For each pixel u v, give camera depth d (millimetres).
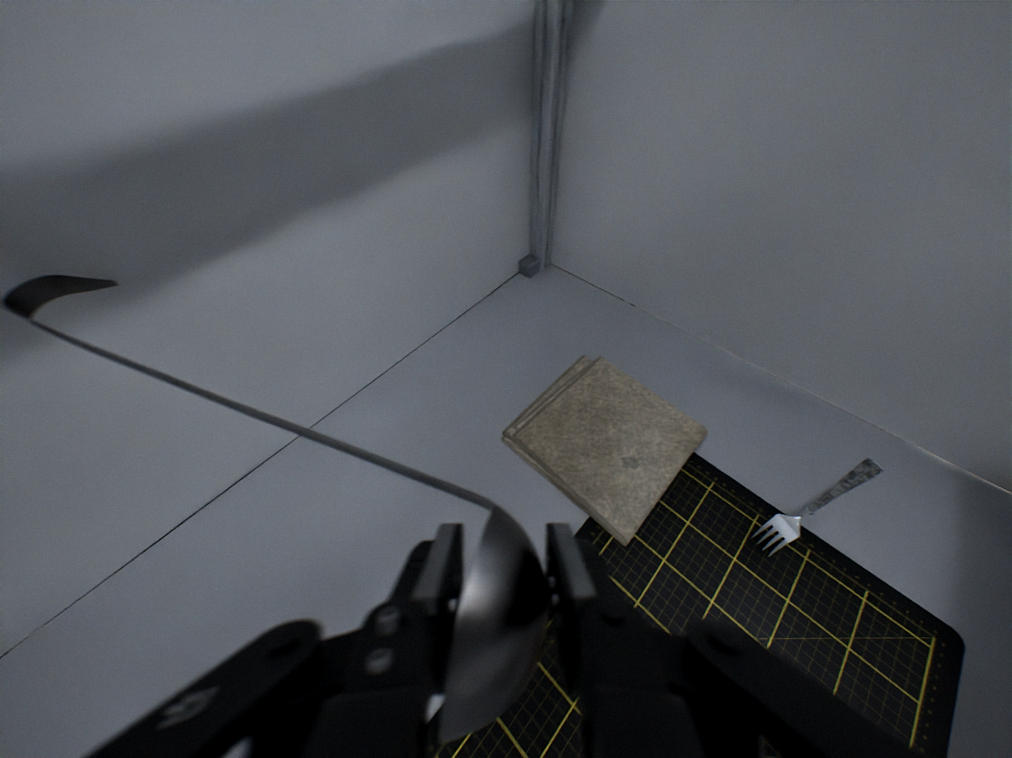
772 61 316
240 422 389
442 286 516
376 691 51
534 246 622
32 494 287
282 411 423
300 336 388
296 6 251
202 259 287
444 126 384
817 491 401
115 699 315
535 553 112
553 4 376
